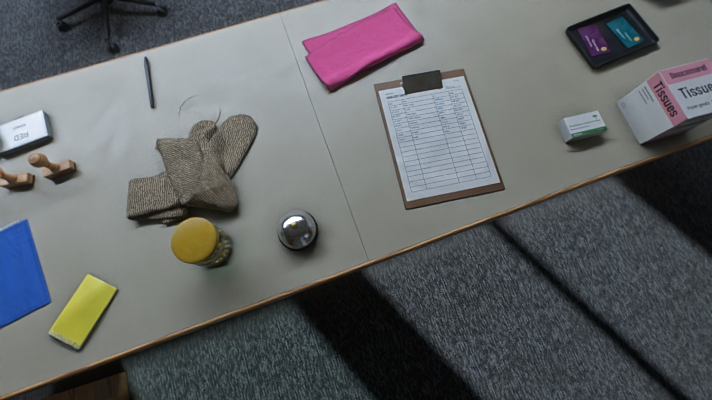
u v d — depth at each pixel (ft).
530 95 2.825
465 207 2.545
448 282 5.437
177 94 2.803
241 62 2.896
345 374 5.045
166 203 2.439
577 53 2.949
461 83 2.840
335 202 2.549
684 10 3.092
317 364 5.080
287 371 5.050
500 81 2.862
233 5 6.990
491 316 5.294
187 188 2.473
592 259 5.558
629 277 5.480
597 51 2.936
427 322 5.262
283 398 4.947
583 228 5.705
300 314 5.282
